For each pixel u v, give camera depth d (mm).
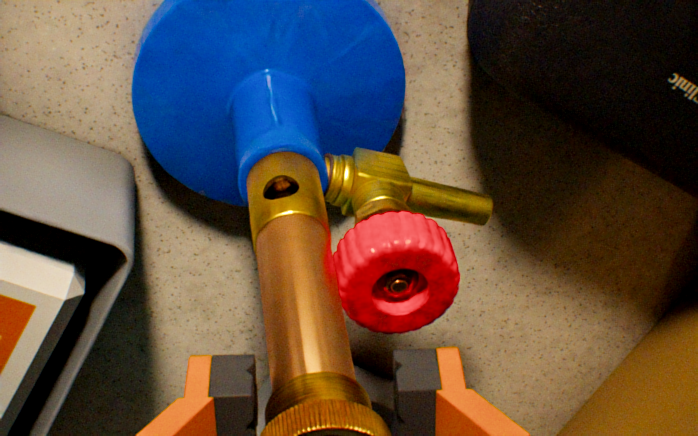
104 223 382
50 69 399
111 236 379
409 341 480
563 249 463
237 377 282
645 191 453
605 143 386
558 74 367
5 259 382
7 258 382
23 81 401
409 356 287
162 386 479
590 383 503
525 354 491
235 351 473
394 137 428
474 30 374
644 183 451
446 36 408
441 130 428
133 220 396
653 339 486
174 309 459
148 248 442
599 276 473
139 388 478
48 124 410
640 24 361
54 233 401
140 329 462
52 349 405
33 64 398
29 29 391
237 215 439
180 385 480
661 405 468
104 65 401
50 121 410
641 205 456
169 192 430
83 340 406
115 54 399
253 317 465
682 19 361
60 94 405
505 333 483
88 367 470
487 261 463
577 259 467
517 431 262
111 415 484
